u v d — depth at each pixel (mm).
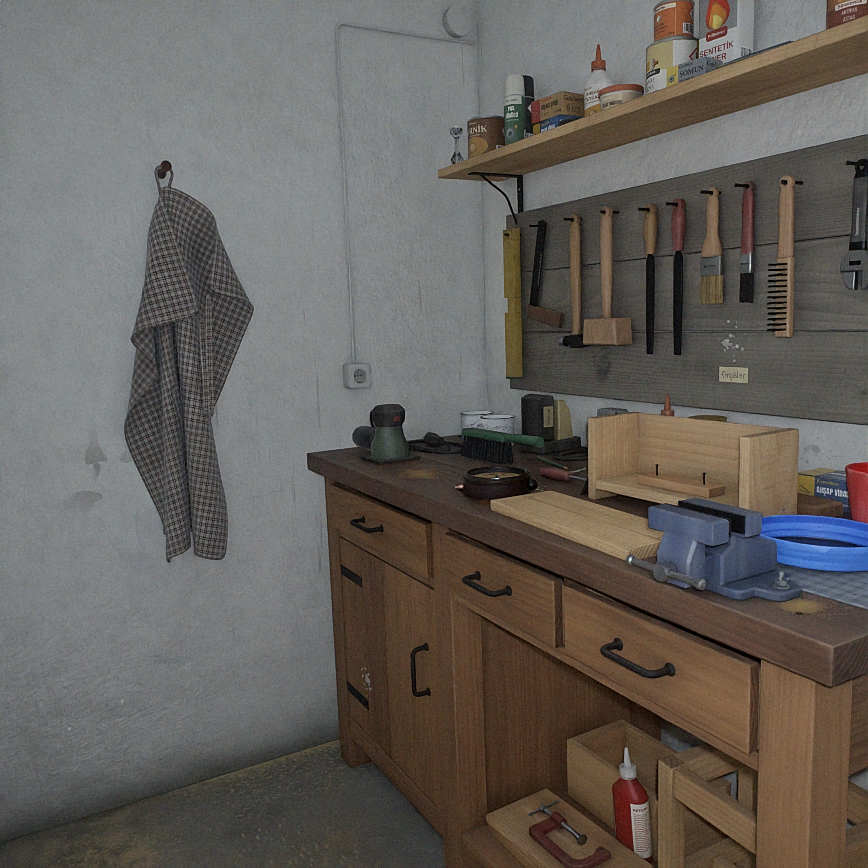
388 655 1850
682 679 1006
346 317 2165
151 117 1870
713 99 1432
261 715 2171
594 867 1456
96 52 1800
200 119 1924
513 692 1684
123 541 1943
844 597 924
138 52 1842
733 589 933
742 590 929
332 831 1880
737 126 1537
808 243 1409
